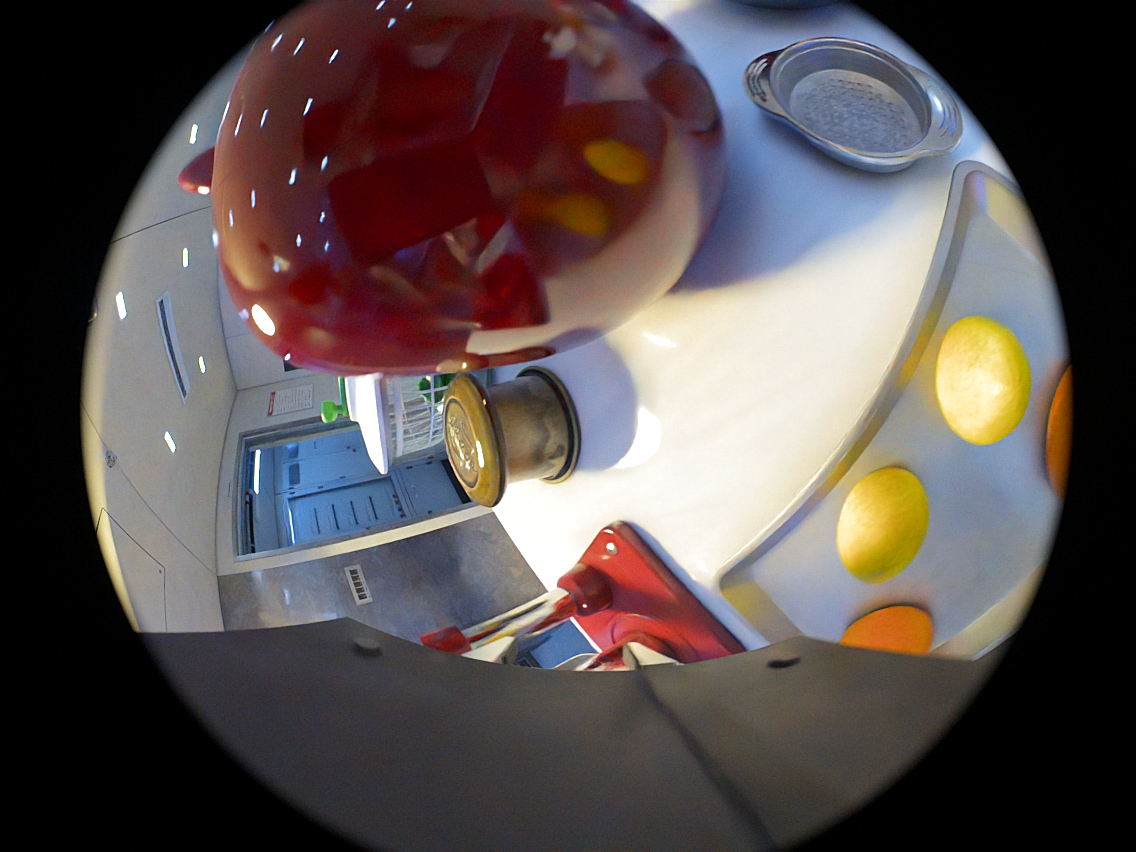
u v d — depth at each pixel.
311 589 0.924
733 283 0.157
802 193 0.108
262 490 1.711
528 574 1.503
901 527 0.070
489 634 0.198
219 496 0.890
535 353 0.126
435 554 1.407
